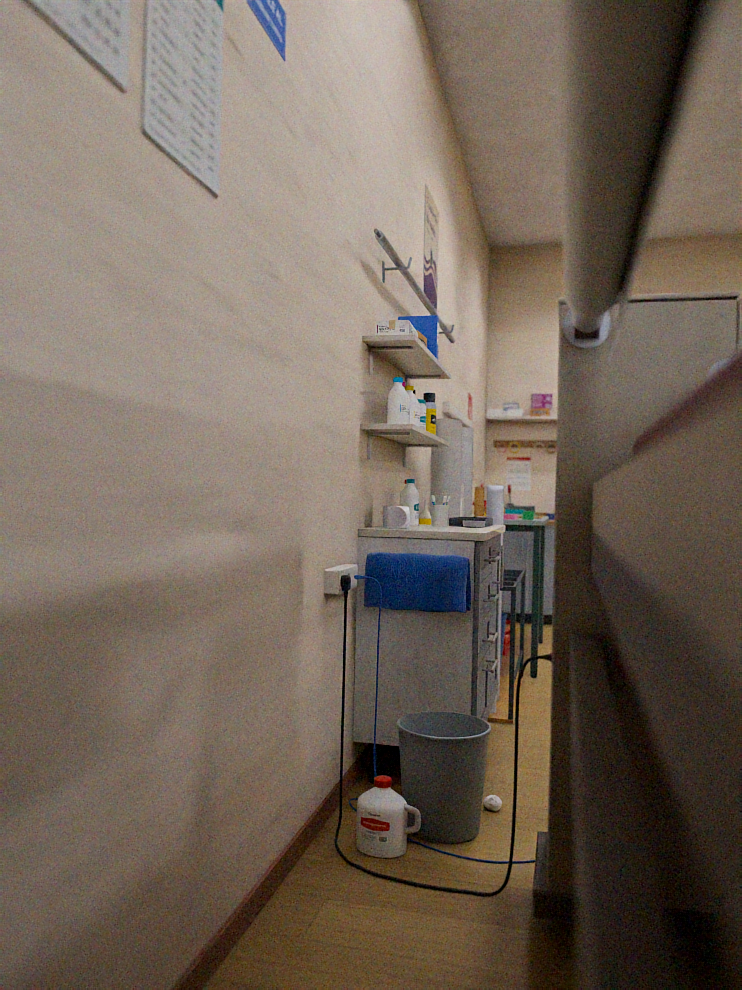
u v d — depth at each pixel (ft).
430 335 10.653
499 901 6.531
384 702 9.026
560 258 22.965
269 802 6.537
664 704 1.509
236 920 5.814
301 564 7.202
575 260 3.811
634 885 1.983
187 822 5.097
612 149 2.520
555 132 16.072
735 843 0.882
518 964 5.651
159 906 4.761
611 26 1.877
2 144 3.308
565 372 5.796
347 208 8.426
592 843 2.222
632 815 2.427
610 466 5.711
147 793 4.592
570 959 5.727
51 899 3.740
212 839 5.472
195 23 4.922
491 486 12.822
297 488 7.049
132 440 4.350
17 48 3.384
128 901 4.414
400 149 10.954
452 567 8.599
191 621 5.090
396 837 7.271
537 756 10.254
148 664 4.571
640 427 5.664
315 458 7.537
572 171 2.848
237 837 5.899
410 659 8.957
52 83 3.616
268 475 6.354
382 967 5.576
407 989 5.334
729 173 17.861
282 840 6.866
